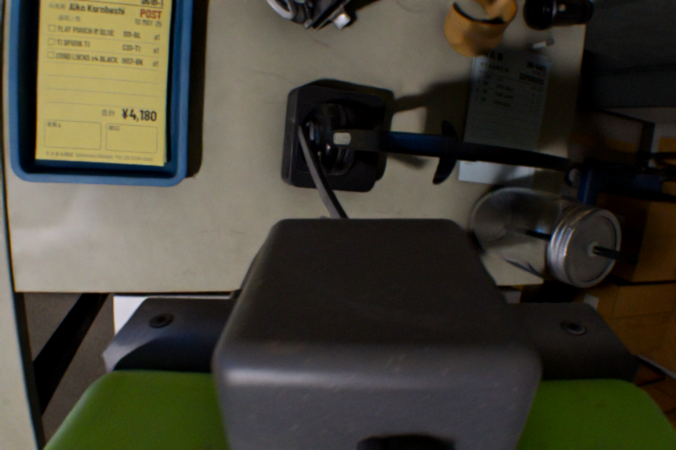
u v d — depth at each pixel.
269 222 0.393
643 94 1.217
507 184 0.448
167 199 0.362
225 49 0.345
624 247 1.288
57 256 0.348
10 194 0.325
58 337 0.578
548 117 0.451
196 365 0.067
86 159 0.322
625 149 1.601
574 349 0.065
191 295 0.399
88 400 0.058
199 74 0.344
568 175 1.518
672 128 1.469
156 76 0.325
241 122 0.364
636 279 1.261
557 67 0.439
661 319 1.400
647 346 1.418
